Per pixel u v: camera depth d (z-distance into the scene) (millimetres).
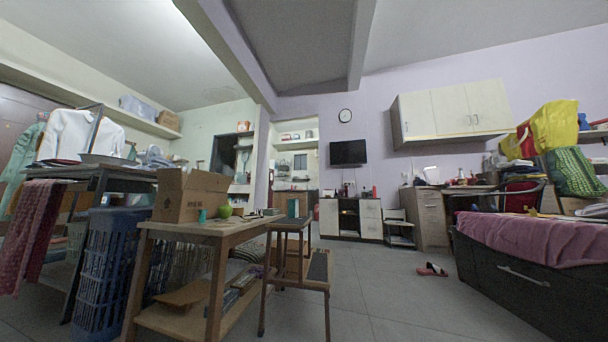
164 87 3409
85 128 1511
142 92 3585
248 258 1165
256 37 2319
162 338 637
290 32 2241
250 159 3348
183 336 502
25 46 2293
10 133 2168
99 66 2888
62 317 698
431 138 2073
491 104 1948
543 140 1679
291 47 2462
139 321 565
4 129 2129
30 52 2330
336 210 2287
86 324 655
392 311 818
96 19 2121
